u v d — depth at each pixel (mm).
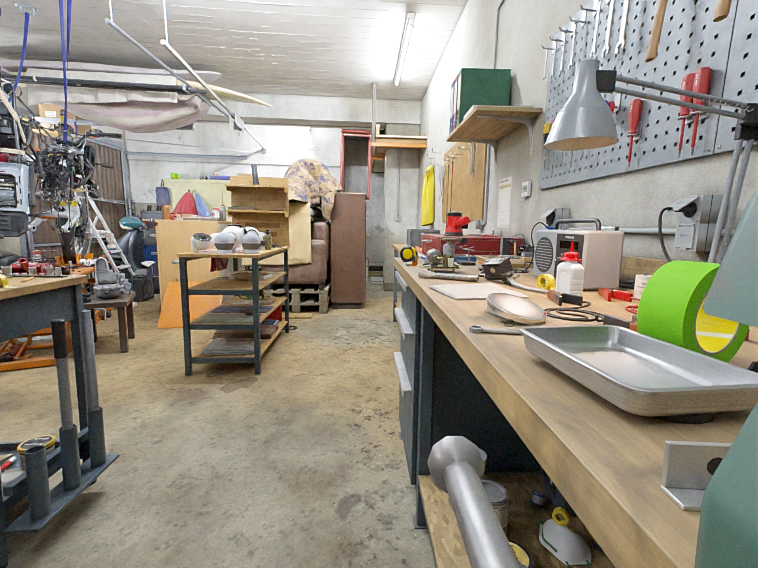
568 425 309
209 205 7112
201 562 1228
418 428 1353
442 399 1359
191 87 4399
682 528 208
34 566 1222
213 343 2869
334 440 1905
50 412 2161
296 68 4694
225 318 2788
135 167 7362
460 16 3479
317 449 1828
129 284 3417
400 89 5329
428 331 1278
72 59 4670
